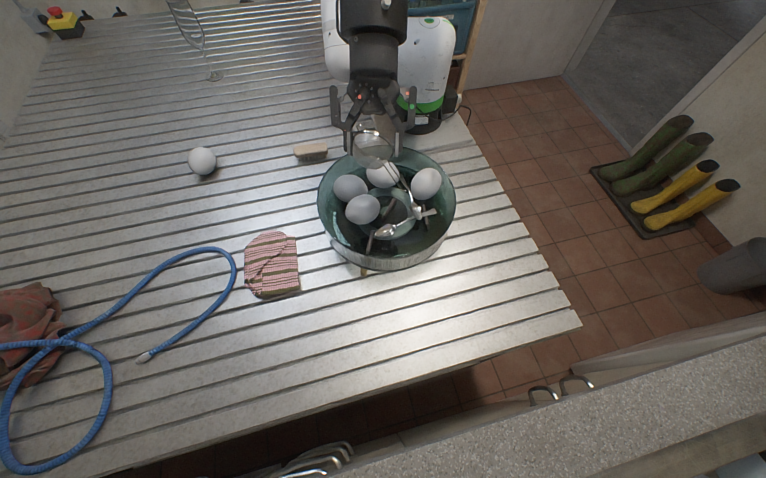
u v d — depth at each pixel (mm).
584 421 436
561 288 1501
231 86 961
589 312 1444
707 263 1514
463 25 1647
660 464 409
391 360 583
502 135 2023
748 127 1397
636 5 2928
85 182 766
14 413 531
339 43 657
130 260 663
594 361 1139
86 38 1086
